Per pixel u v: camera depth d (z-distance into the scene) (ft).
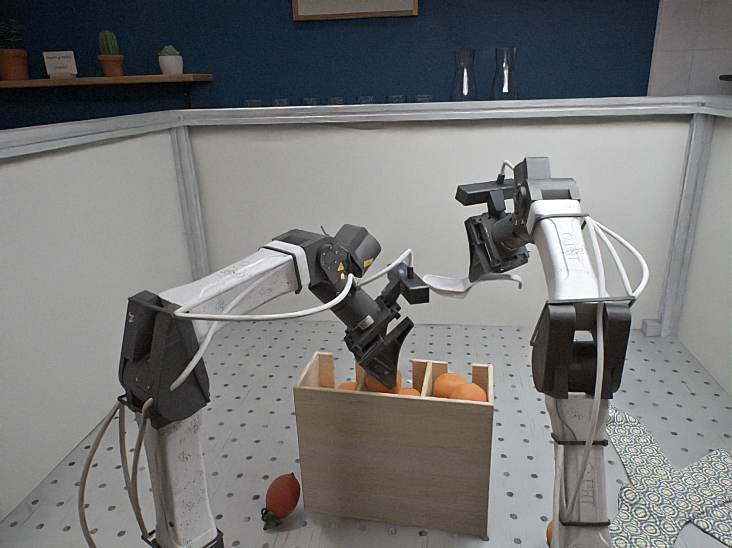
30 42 6.879
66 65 6.568
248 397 4.166
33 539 2.912
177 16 6.580
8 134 2.886
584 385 2.067
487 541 2.801
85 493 3.232
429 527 2.891
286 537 2.869
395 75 6.542
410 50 6.428
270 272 2.099
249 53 6.637
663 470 3.236
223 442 3.651
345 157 4.855
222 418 3.915
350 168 4.883
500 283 5.065
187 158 4.926
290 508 2.929
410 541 2.818
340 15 6.326
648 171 4.552
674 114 4.377
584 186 4.663
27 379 3.214
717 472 3.206
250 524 2.962
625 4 6.026
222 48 6.651
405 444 2.740
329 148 4.847
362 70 6.563
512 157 4.661
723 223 4.088
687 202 4.470
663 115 4.390
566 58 6.276
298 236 2.368
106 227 3.955
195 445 2.053
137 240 4.362
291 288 2.258
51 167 3.388
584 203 4.712
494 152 4.667
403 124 4.689
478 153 4.688
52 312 3.414
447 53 6.395
